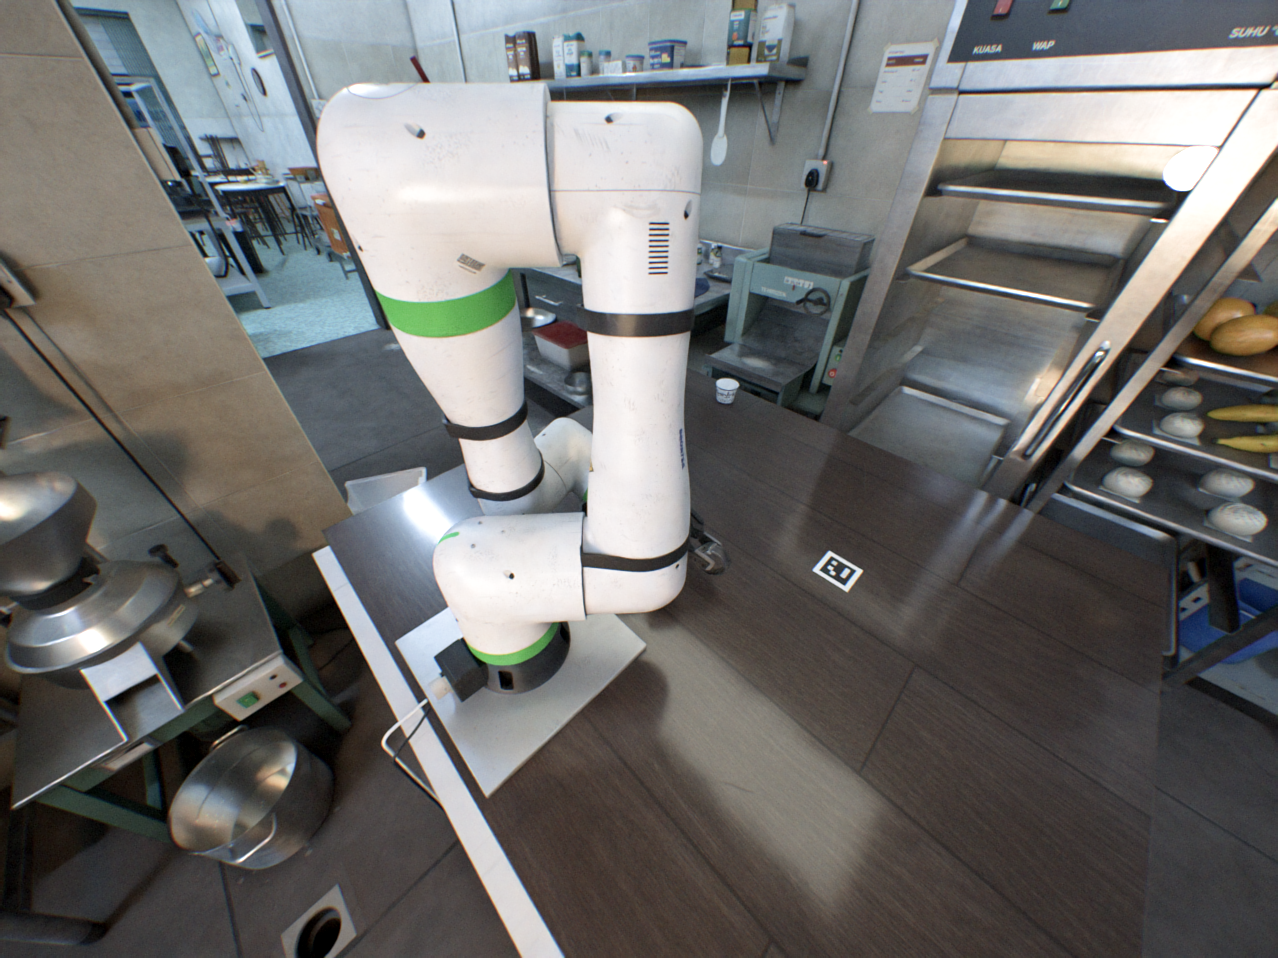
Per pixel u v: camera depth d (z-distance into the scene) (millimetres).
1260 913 960
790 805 519
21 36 700
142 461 1040
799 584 767
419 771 1172
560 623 636
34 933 816
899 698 615
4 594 722
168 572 941
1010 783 536
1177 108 644
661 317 363
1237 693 1231
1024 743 571
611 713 599
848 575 782
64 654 785
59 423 919
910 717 596
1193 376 1053
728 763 553
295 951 916
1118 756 559
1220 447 875
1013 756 559
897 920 444
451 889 991
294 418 1228
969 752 563
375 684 1352
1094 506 1400
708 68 1491
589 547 502
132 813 915
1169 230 700
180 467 1097
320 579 1505
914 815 511
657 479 439
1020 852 485
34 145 753
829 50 1432
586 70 1917
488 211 312
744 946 430
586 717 595
